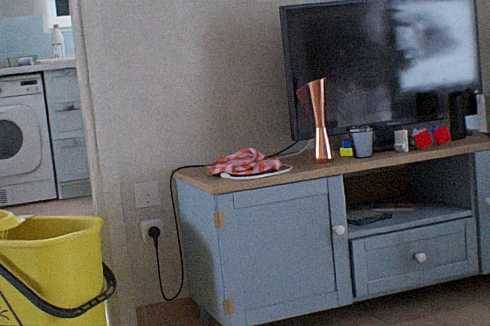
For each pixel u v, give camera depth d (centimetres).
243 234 244.7
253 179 243.2
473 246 270.6
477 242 273.4
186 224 274.6
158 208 280.0
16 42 594.0
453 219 279.1
